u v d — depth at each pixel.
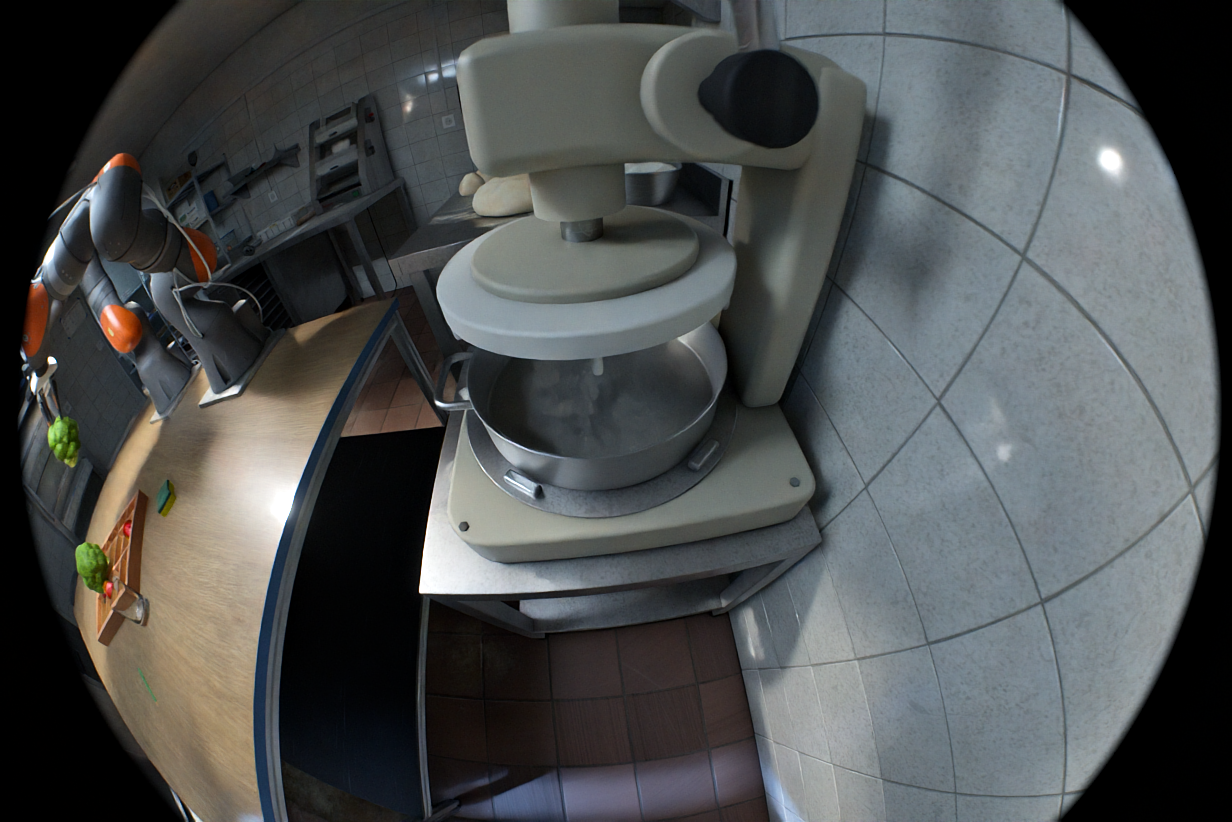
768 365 0.409
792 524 0.435
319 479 0.487
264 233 1.446
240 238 1.590
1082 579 0.071
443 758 0.604
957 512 0.211
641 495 0.393
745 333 0.430
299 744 0.387
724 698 0.744
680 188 0.775
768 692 0.605
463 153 1.770
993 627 0.144
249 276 1.406
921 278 0.231
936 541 0.234
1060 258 0.088
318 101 1.151
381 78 1.218
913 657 0.233
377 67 1.149
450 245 0.594
